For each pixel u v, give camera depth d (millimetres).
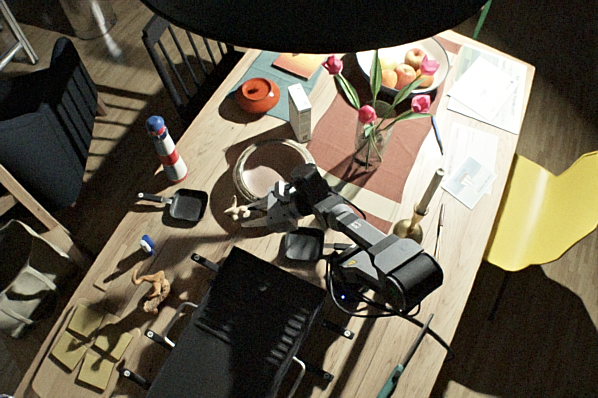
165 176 1253
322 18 340
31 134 1397
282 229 1034
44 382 990
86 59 2462
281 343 946
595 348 1716
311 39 349
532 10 2636
